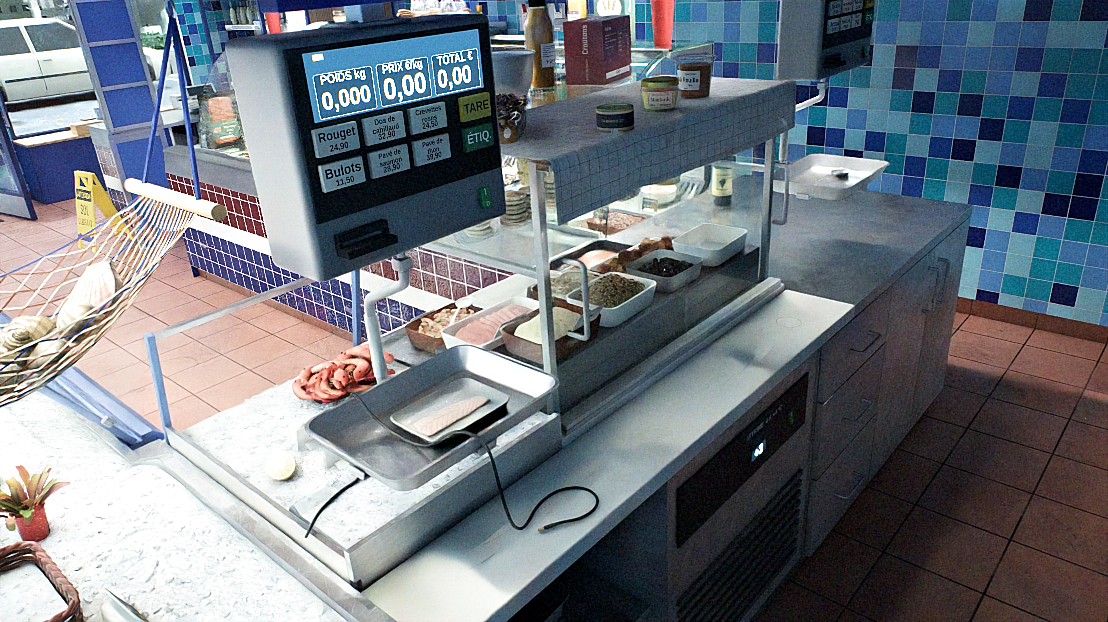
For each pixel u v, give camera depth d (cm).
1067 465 288.1
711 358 193.1
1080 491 274.4
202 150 475.7
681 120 166.6
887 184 411.8
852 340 221.7
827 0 210.3
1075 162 352.4
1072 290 371.0
